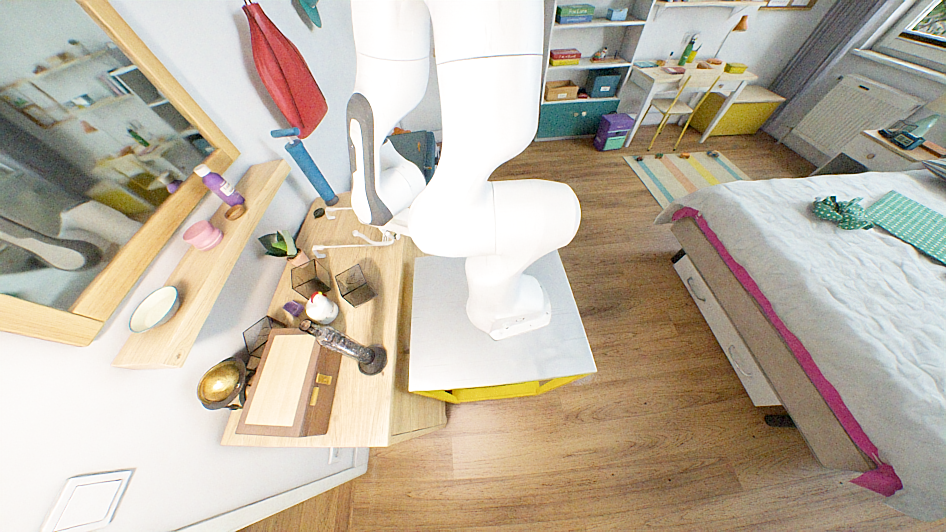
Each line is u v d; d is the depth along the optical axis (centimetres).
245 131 66.0
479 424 118.9
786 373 92.4
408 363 70.6
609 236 177.9
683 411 111.9
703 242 130.0
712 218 119.2
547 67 193.5
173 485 40.0
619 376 124.8
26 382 25.6
